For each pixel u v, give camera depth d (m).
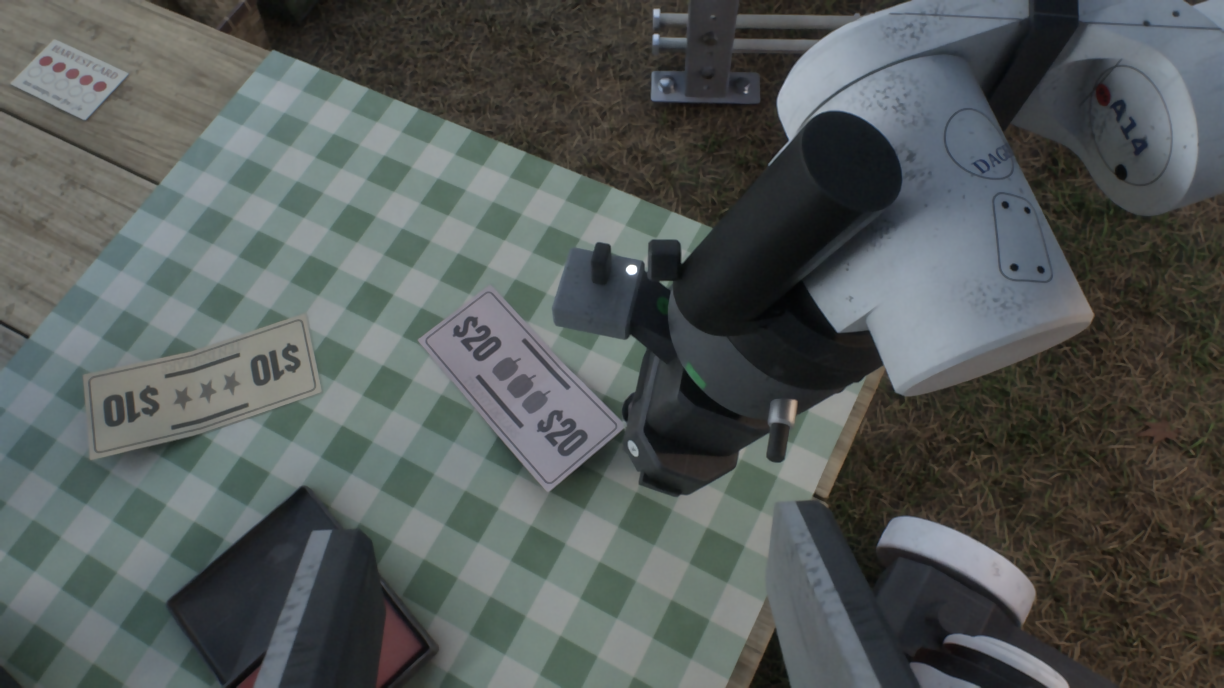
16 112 0.744
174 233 0.681
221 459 0.602
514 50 1.717
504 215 0.665
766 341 0.336
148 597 0.567
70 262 0.678
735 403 0.381
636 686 0.523
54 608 0.568
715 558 0.550
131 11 0.782
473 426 0.598
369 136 0.705
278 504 0.585
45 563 0.581
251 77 0.740
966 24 0.285
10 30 0.784
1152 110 0.293
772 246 0.274
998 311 0.260
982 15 0.285
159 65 0.754
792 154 0.255
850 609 0.121
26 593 0.574
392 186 0.684
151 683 0.545
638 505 0.567
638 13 1.734
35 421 0.624
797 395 0.363
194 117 0.727
